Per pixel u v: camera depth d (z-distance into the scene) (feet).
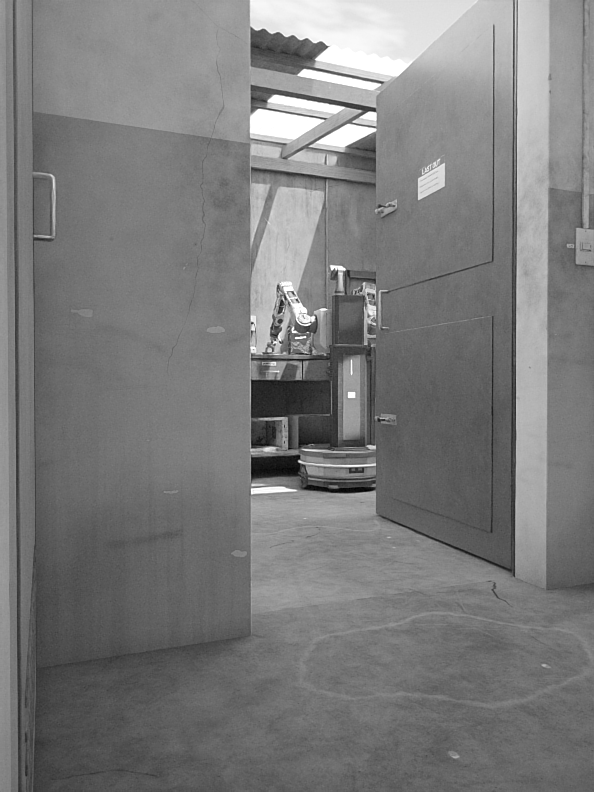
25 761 2.138
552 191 6.694
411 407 9.423
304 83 10.676
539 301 6.802
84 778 3.509
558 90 6.706
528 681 4.655
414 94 9.293
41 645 4.888
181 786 3.438
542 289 6.760
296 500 11.986
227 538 5.427
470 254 8.020
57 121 4.881
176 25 5.208
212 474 5.371
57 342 4.902
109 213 5.032
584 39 6.794
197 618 5.339
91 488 5.009
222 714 4.191
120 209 5.063
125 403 5.097
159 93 5.165
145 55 5.119
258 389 16.380
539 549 6.823
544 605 6.262
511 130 7.286
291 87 10.590
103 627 5.057
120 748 3.799
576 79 6.795
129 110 5.079
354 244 17.349
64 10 4.889
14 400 1.516
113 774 3.545
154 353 5.177
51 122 4.865
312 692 4.490
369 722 4.090
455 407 8.349
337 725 4.054
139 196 5.116
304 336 14.950
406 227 9.534
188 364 5.282
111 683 4.627
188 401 5.286
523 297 7.028
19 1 2.032
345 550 8.353
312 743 3.851
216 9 5.330
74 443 4.958
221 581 5.412
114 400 5.065
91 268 4.987
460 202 8.218
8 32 1.348
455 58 8.306
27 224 2.896
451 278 8.444
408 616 5.966
